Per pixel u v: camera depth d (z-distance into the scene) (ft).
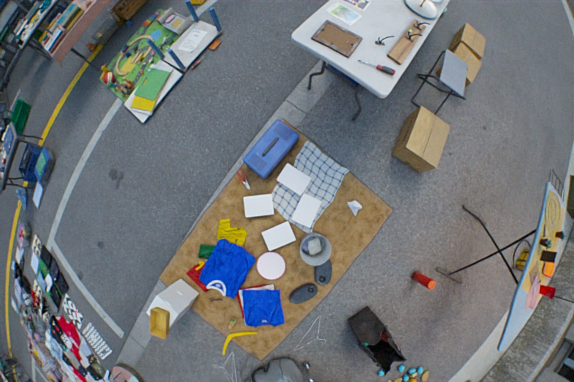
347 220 5.540
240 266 5.369
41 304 5.688
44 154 5.567
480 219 5.319
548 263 2.547
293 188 5.409
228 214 5.540
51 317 5.524
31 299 5.652
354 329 4.780
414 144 4.798
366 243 5.512
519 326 2.584
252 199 5.396
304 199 5.397
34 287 5.596
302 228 5.523
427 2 3.303
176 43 6.054
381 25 3.286
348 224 5.536
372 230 5.531
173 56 5.206
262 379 4.693
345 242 5.517
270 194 5.409
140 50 6.187
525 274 2.635
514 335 2.576
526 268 2.656
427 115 4.833
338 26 3.229
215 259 5.240
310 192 5.564
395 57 3.188
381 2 3.318
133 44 6.206
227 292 5.429
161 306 4.137
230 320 5.218
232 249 5.320
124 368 5.072
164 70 5.948
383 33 3.276
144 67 6.149
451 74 4.191
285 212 5.540
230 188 5.568
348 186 5.577
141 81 5.874
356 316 5.253
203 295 5.443
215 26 5.830
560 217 2.678
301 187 5.405
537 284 2.565
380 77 3.232
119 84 6.127
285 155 5.411
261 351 5.376
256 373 5.044
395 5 3.319
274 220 5.536
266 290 5.202
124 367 5.118
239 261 5.401
